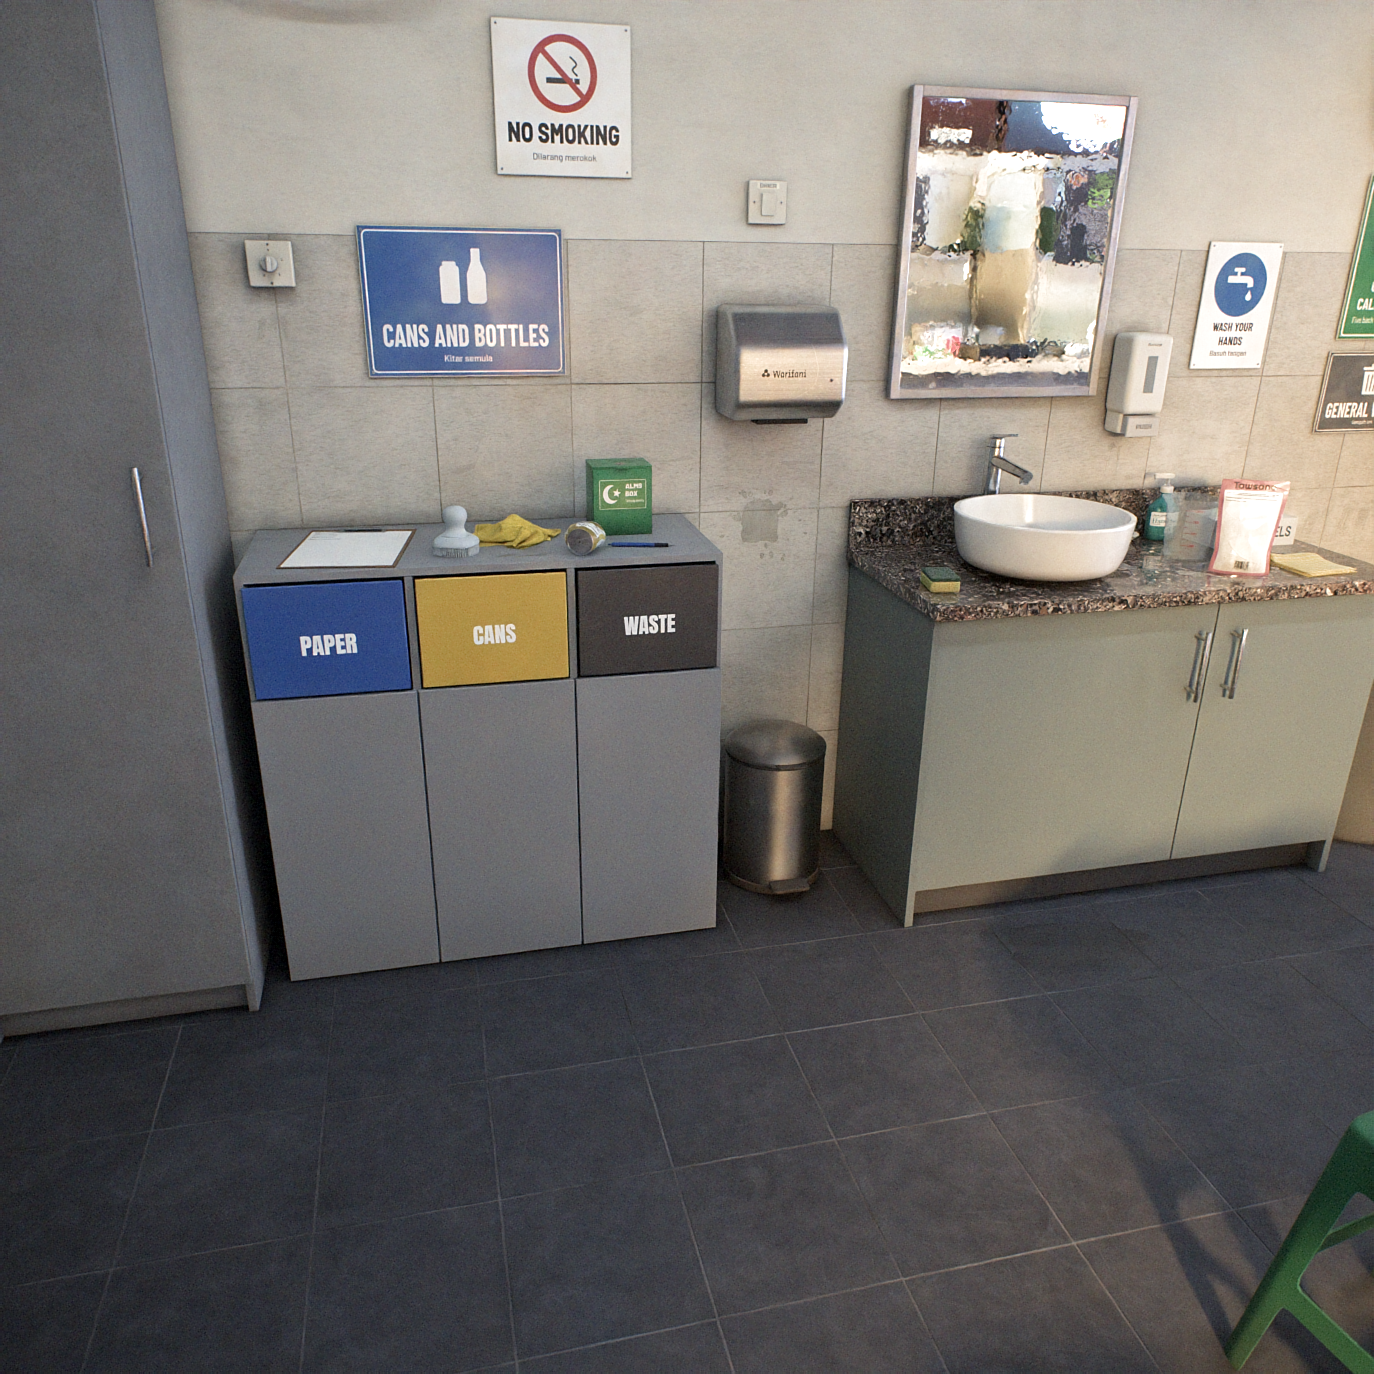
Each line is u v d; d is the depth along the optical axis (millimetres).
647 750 2378
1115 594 2387
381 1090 2075
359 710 2193
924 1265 1730
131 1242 1750
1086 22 2438
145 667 1965
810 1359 1580
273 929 2552
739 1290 1684
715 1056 2176
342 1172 1889
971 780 2499
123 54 1762
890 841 2648
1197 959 2502
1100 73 2485
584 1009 2306
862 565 2662
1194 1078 2136
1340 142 2682
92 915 2107
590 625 2247
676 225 2386
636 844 2456
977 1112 2043
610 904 2496
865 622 2697
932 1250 1757
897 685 2538
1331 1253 1762
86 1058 2146
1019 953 2514
